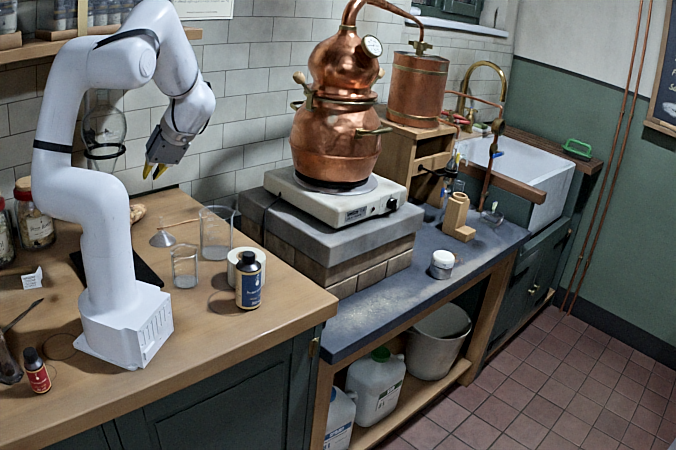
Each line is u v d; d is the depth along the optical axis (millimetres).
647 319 2148
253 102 1371
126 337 667
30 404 573
